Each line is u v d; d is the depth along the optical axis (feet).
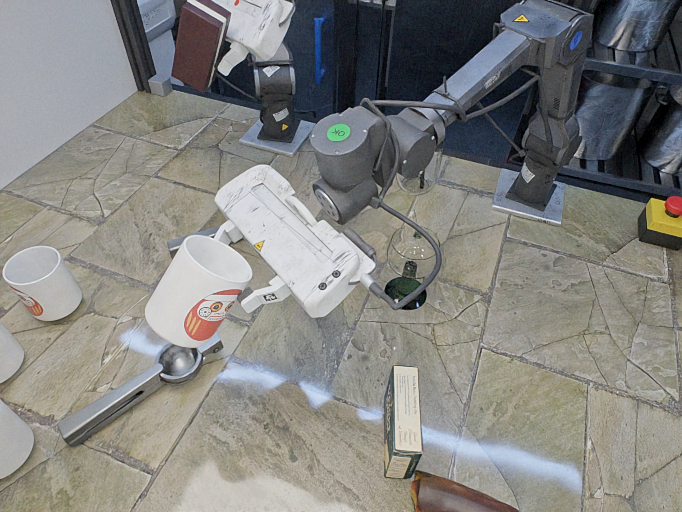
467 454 2.038
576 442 2.087
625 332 2.487
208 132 3.604
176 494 1.898
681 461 2.045
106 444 2.021
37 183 3.148
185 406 2.145
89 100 3.554
